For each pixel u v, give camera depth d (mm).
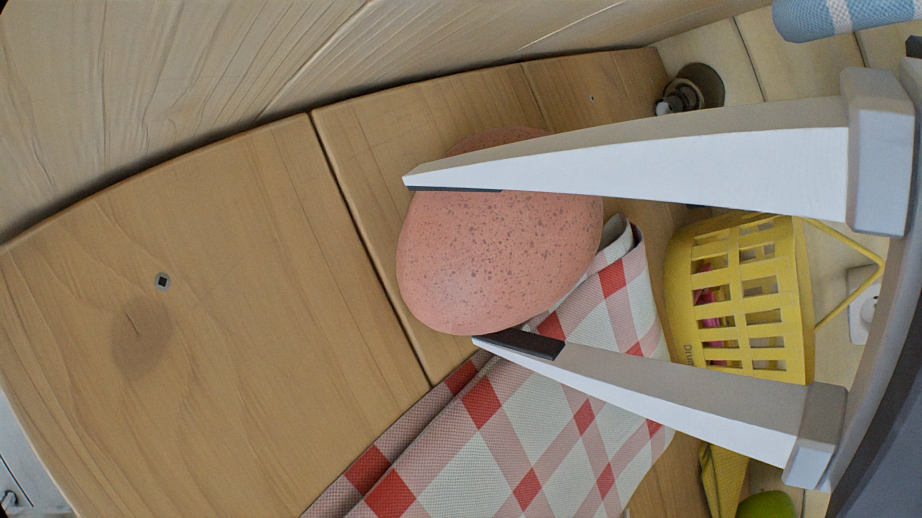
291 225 131
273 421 118
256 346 118
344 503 127
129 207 97
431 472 144
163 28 52
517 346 138
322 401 130
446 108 180
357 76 141
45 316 77
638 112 317
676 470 302
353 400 137
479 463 158
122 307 93
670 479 293
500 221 119
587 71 270
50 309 78
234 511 104
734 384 99
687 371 109
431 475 143
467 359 172
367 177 151
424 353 158
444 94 181
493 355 179
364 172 151
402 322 156
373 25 100
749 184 61
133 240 97
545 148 90
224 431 108
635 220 284
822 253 354
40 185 70
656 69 369
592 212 132
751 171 60
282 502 115
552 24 173
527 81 224
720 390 100
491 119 199
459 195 123
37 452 68
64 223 83
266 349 120
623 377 116
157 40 54
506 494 166
